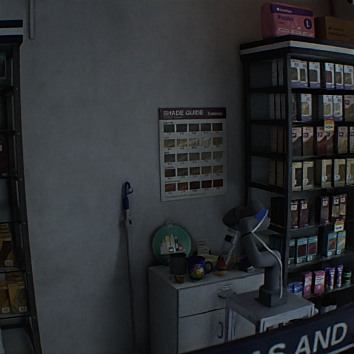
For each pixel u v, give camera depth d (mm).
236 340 724
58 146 2526
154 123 2705
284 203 2650
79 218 2629
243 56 2806
